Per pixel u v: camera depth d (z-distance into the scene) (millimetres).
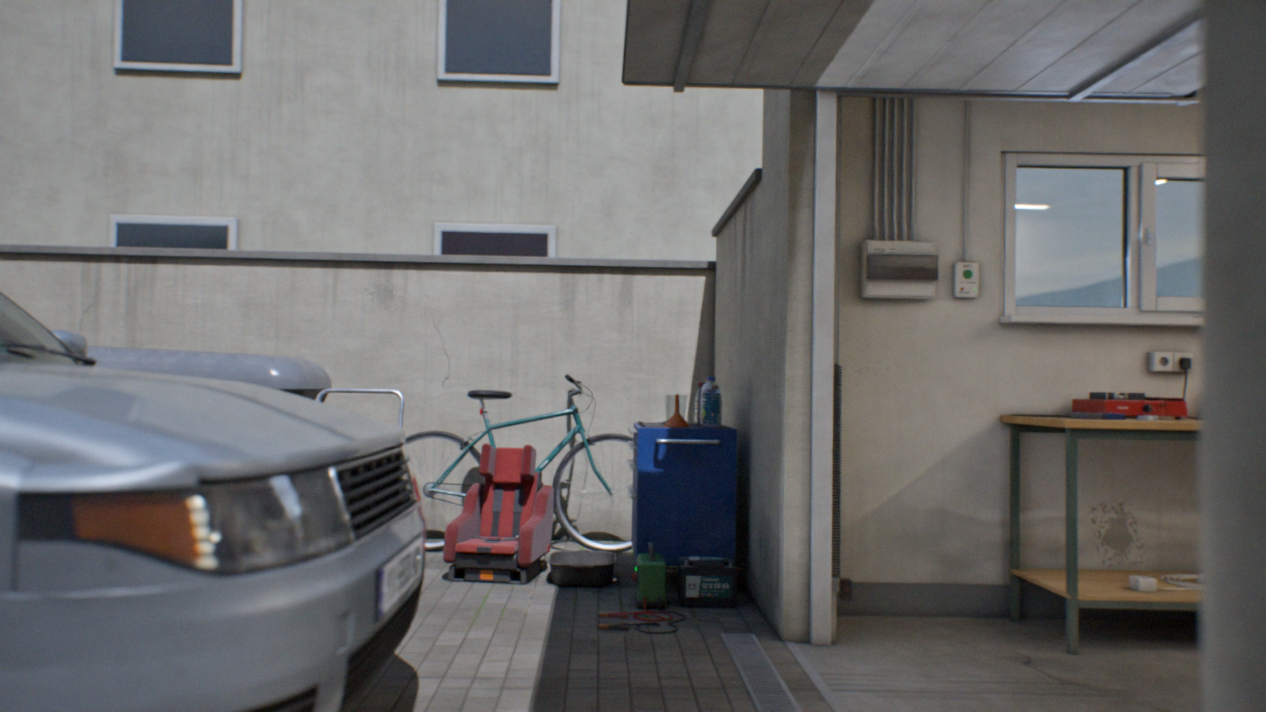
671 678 3251
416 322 6139
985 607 4230
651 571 4263
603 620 4036
